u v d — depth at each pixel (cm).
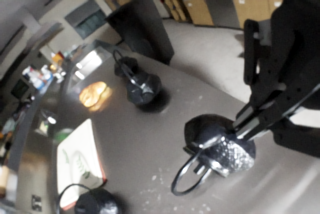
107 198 21.6
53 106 78.4
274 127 7.7
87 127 46.5
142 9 153.6
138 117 38.8
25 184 25.9
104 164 33.1
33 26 181.2
